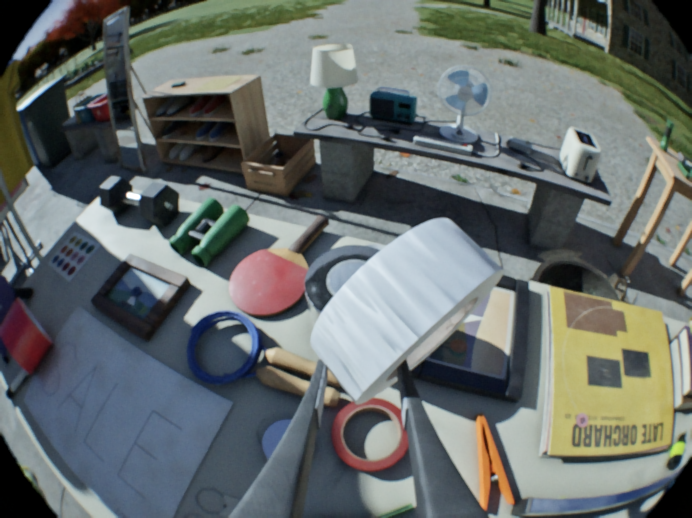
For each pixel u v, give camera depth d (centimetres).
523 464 37.7
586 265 130.4
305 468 10.2
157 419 42.8
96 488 31.6
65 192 233.8
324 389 15.5
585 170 135.1
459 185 209.4
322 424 44.2
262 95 207.0
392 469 39.4
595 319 50.7
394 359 13.1
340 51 150.5
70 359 48.2
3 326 36.8
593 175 135.7
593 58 743.4
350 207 195.0
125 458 37.2
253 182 205.3
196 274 64.1
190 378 48.7
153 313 54.8
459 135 161.0
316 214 191.4
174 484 35.8
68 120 258.7
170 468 37.5
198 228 66.4
